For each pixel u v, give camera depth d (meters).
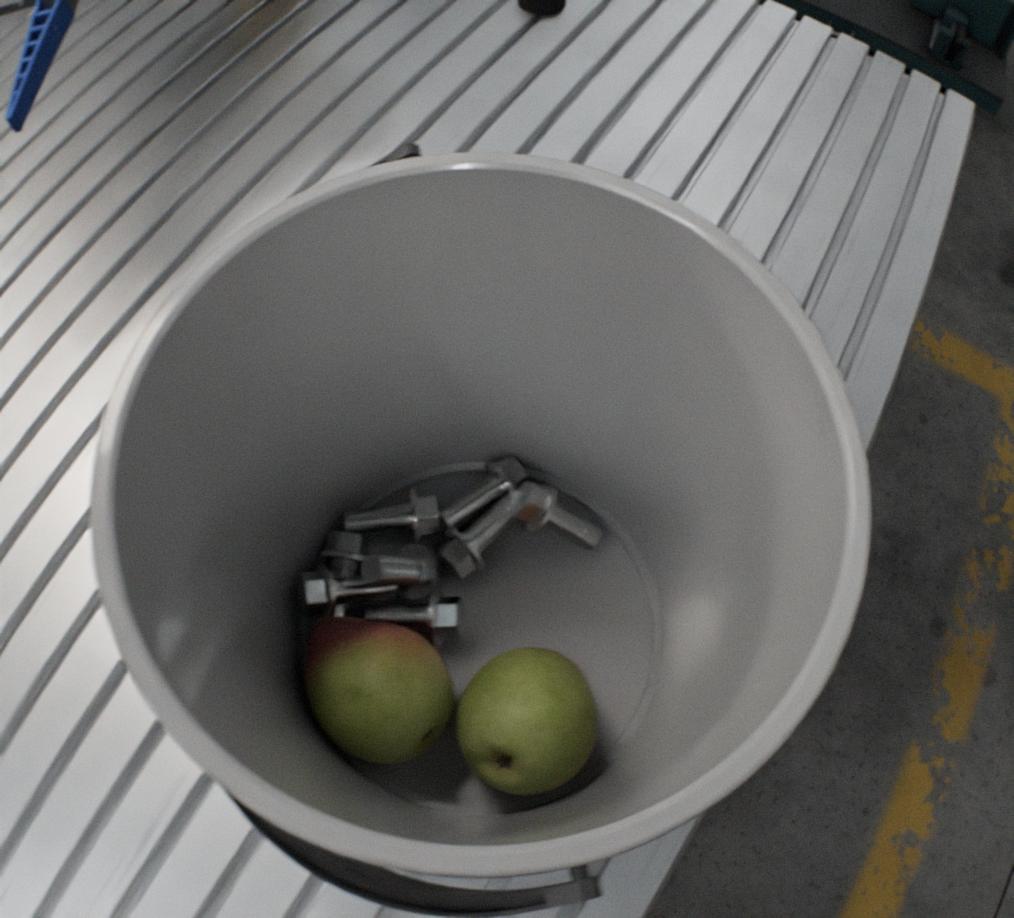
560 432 0.508
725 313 0.356
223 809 0.466
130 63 0.745
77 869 0.444
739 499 0.395
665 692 0.464
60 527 0.537
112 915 0.433
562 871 0.458
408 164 0.351
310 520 0.496
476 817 0.430
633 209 0.352
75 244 0.641
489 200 0.369
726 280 0.345
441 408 0.499
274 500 0.447
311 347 0.407
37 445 0.563
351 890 0.273
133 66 0.742
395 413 0.489
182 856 0.452
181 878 0.446
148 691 0.256
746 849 1.158
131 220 0.651
